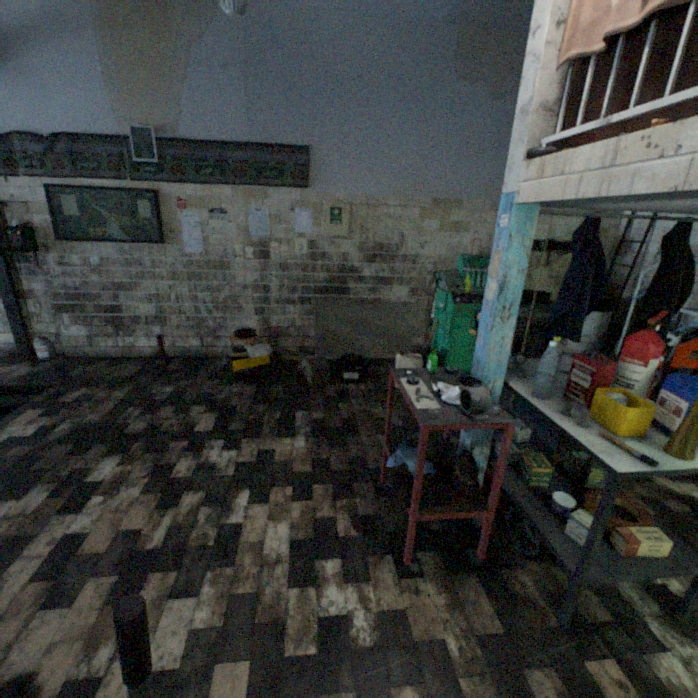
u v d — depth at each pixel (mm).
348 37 3763
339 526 2200
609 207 1727
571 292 2080
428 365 2133
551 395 1971
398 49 3852
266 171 4076
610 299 4208
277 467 2695
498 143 4296
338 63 3830
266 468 2679
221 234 4249
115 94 3690
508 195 1773
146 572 1866
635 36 1232
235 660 1514
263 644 1575
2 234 3868
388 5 3568
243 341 4368
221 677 1456
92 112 3718
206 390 3825
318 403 3660
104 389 3749
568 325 2154
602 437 1589
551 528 1838
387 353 4967
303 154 4063
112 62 3599
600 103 1405
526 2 3422
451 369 2114
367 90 3947
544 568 1987
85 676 1440
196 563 1926
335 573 1906
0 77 3603
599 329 4338
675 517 2388
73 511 2222
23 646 1529
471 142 4256
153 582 1817
